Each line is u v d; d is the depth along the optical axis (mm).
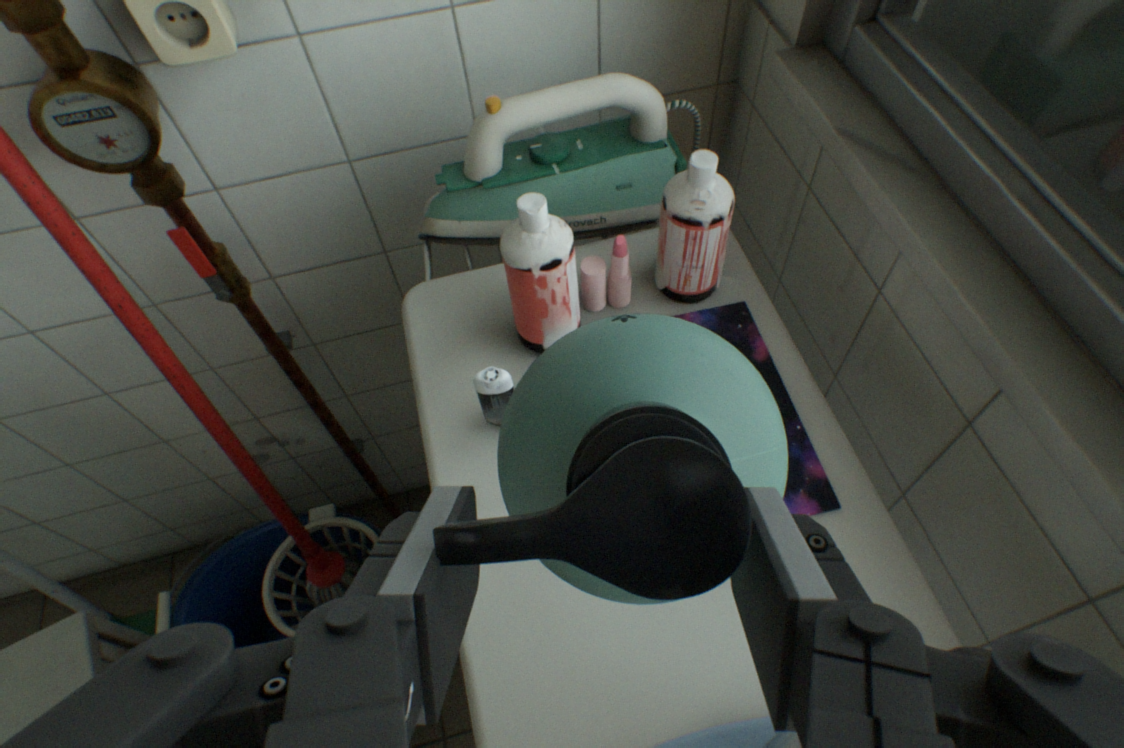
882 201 567
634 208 679
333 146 748
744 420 143
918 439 634
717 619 474
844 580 100
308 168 762
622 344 147
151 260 806
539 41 713
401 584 93
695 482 95
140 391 987
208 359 971
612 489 96
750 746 430
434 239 698
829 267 716
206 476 1215
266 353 993
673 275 599
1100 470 425
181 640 79
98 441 1054
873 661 76
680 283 602
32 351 872
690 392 141
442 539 99
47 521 1196
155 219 763
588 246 671
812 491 519
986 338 488
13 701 525
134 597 1366
